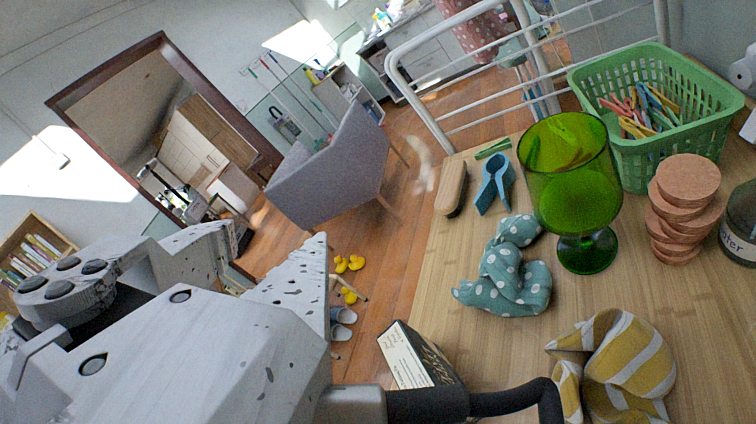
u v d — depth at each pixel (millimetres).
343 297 1845
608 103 326
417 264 1635
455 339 328
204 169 5764
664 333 179
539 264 294
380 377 1273
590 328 184
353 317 1637
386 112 3794
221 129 5226
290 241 2961
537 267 292
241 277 2155
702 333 155
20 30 935
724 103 177
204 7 2235
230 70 2407
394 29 2735
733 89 162
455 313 353
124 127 3833
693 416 127
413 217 1943
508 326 296
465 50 668
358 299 1746
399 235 1911
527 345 267
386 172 2618
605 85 349
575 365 183
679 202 161
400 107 3588
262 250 3326
